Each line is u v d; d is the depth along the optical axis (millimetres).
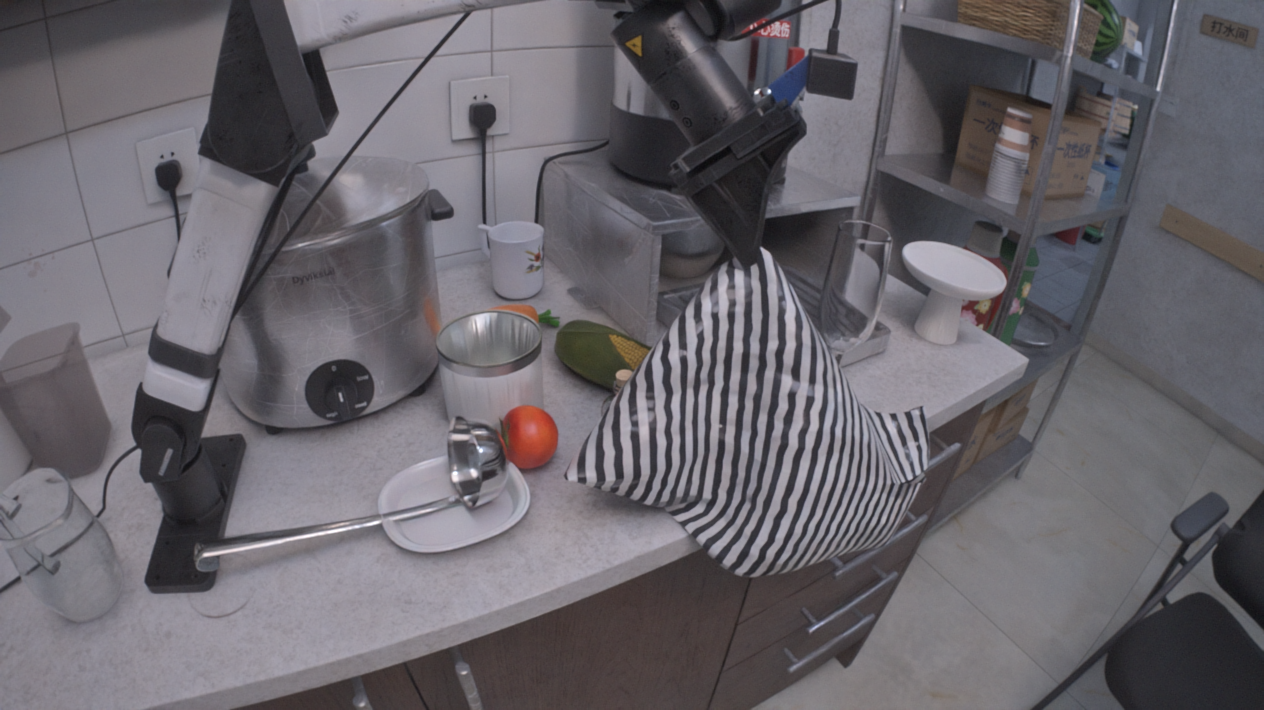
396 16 325
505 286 821
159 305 697
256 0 269
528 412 545
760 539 481
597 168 835
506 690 576
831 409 473
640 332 747
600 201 762
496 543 488
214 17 566
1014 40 879
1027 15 899
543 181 930
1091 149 1167
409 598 433
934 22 1014
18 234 530
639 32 388
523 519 513
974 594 1428
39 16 434
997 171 1056
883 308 876
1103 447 1947
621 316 782
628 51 404
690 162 417
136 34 519
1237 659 704
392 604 426
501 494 531
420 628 411
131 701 303
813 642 998
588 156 889
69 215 567
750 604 752
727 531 501
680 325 475
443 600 435
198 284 360
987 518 1667
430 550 456
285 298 493
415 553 471
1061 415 2123
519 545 489
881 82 1188
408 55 729
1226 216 1820
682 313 482
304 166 554
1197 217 1952
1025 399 1672
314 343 526
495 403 561
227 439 546
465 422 524
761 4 395
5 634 309
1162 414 2135
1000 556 1535
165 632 361
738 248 471
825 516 488
